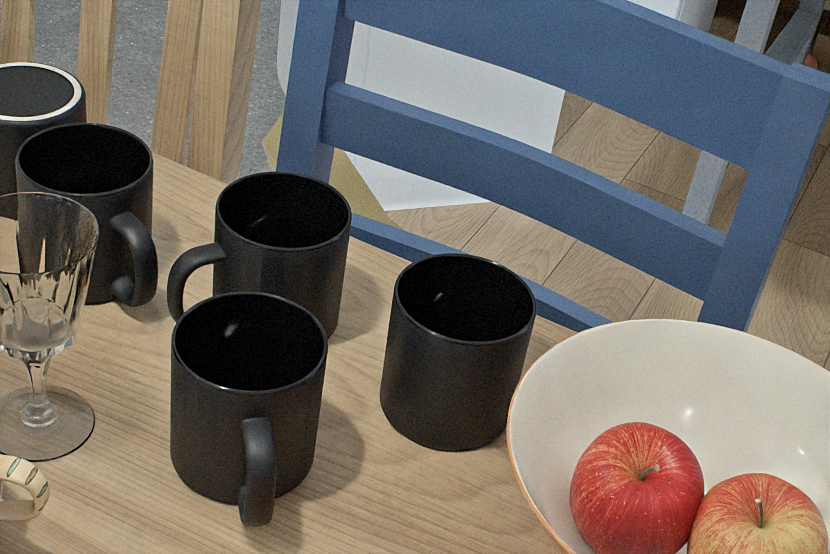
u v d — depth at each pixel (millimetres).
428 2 983
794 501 700
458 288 857
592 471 715
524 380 747
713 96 906
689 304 2258
